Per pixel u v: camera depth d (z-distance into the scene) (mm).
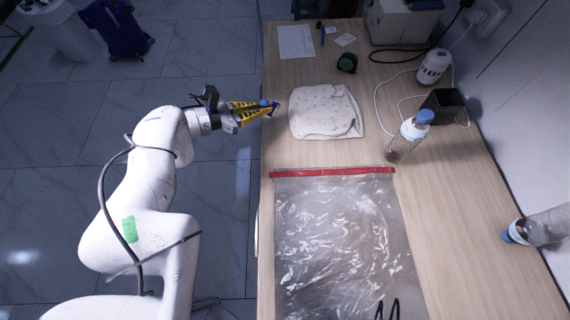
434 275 569
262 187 690
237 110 679
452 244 600
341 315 538
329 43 977
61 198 1500
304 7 2357
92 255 289
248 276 1256
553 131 564
